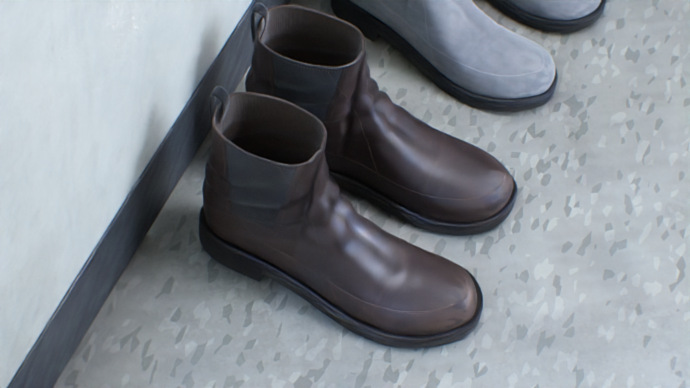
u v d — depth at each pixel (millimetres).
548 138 1700
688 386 1519
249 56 1706
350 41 1539
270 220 1469
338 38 1546
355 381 1488
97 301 1491
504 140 1692
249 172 1429
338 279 1491
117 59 1311
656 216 1647
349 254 1484
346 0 1749
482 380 1502
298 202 1455
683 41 1813
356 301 1498
